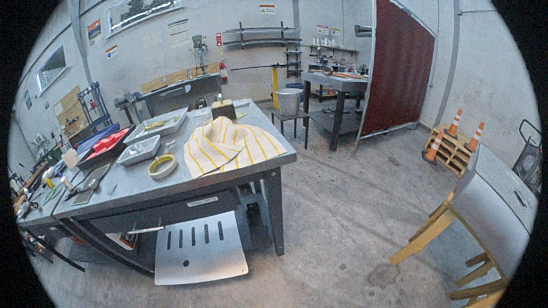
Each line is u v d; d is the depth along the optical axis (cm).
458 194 33.5
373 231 92.1
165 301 53.1
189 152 35.0
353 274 70.1
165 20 166.3
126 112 215.0
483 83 71.3
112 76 174.9
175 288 62.8
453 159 122.5
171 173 30.5
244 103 64.8
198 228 84.0
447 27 86.5
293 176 147.9
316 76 154.7
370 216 103.0
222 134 39.2
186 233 80.3
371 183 131.0
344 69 327.7
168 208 34.6
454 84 129.7
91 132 202.6
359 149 177.8
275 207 49.7
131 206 30.0
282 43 274.6
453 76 125.1
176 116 60.9
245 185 99.0
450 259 49.9
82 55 101.1
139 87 220.7
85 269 42.3
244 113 56.1
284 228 104.2
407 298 44.7
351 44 317.8
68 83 107.2
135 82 210.5
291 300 62.4
